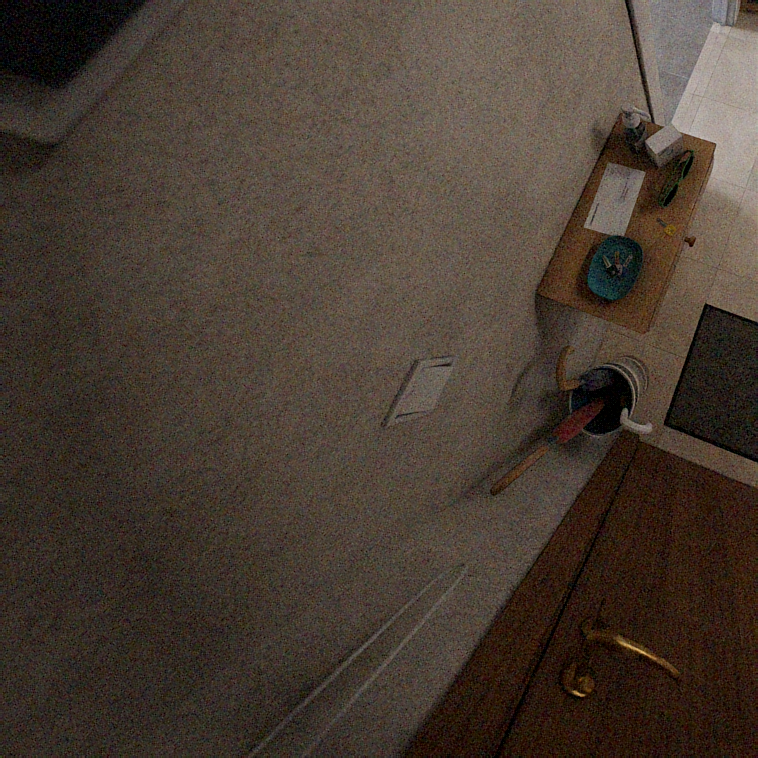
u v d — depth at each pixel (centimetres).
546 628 54.2
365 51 31.4
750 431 148.4
